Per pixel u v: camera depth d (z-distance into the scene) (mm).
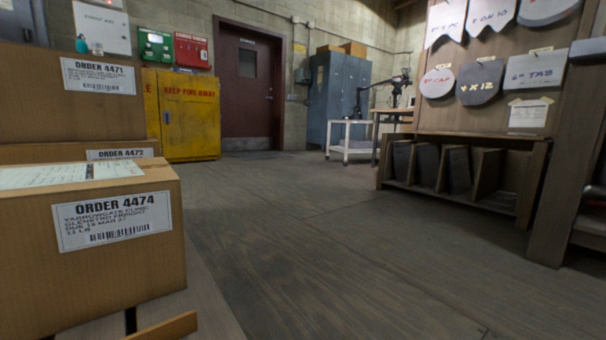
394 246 867
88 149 636
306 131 3759
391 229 1006
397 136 1596
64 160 612
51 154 595
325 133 3416
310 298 602
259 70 3284
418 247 865
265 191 1500
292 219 1083
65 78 611
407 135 1670
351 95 3585
